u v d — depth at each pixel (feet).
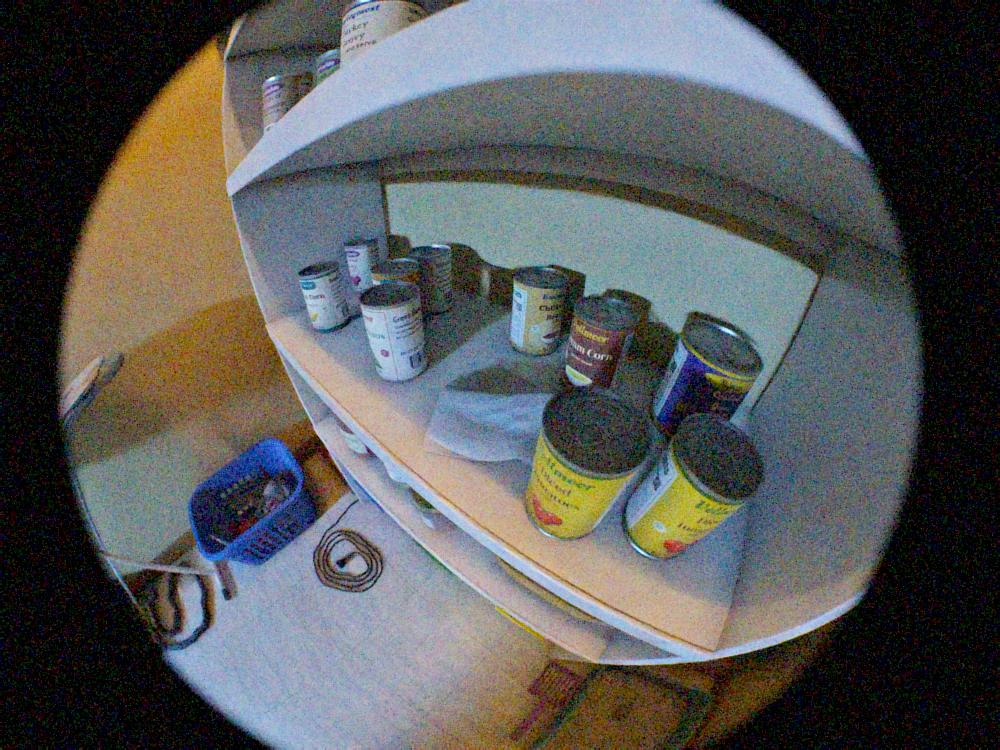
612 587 0.614
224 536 2.363
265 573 2.362
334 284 1.467
